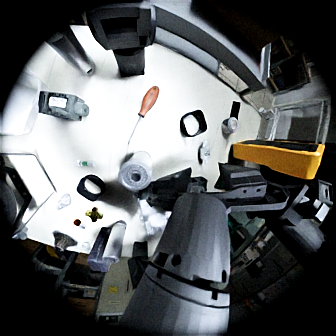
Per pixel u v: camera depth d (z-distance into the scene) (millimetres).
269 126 1297
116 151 186
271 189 96
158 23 97
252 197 68
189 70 170
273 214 70
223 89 204
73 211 191
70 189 175
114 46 64
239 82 934
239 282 998
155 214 221
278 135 1139
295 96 821
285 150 119
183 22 90
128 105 165
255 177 65
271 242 894
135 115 175
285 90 956
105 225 231
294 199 60
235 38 128
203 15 96
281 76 830
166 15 81
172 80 170
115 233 191
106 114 158
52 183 155
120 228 211
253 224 880
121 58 97
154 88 151
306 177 90
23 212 99
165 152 216
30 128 103
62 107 107
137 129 185
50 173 149
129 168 99
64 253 741
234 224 228
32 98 77
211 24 107
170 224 60
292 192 74
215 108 215
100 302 439
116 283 690
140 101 169
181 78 172
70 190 175
